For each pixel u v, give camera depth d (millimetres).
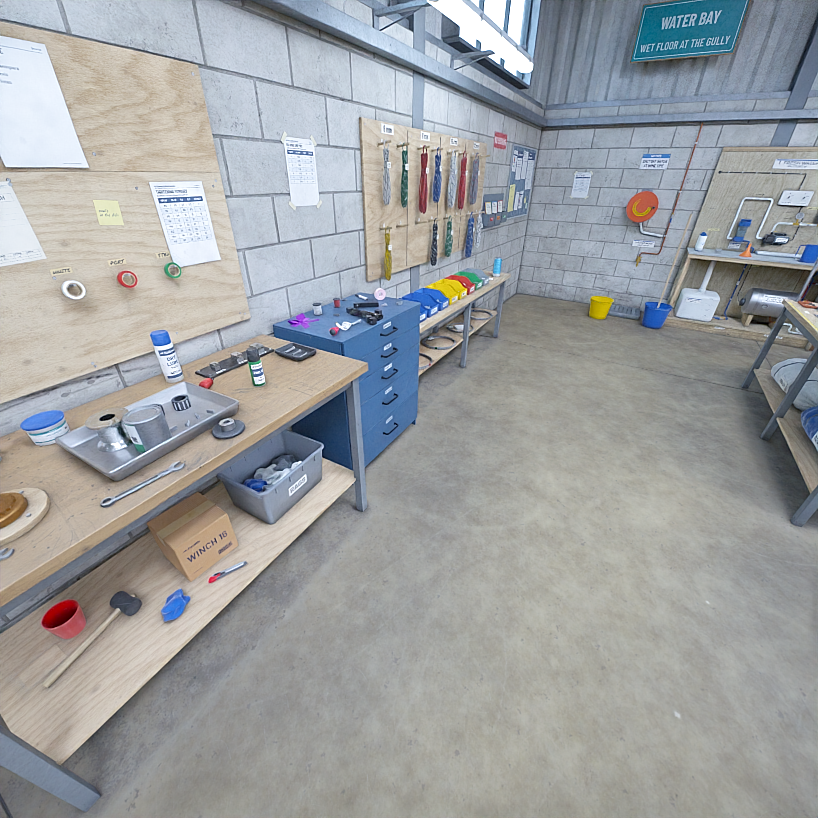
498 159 3978
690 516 2067
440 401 3125
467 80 2853
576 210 5153
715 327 4528
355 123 2102
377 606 1626
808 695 1330
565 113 4732
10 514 842
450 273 3741
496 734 1246
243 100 1535
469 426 2814
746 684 1365
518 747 1216
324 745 1218
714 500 2171
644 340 4348
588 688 1361
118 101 1177
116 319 1351
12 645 1243
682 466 2431
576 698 1334
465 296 3222
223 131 1503
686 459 2492
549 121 4794
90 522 874
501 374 3562
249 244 1750
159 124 1292
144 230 1347
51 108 1050
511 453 2540
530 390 3297
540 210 5381
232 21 1411
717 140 4146
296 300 2100
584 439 2681
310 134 1866
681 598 1657
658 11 3933
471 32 1983
